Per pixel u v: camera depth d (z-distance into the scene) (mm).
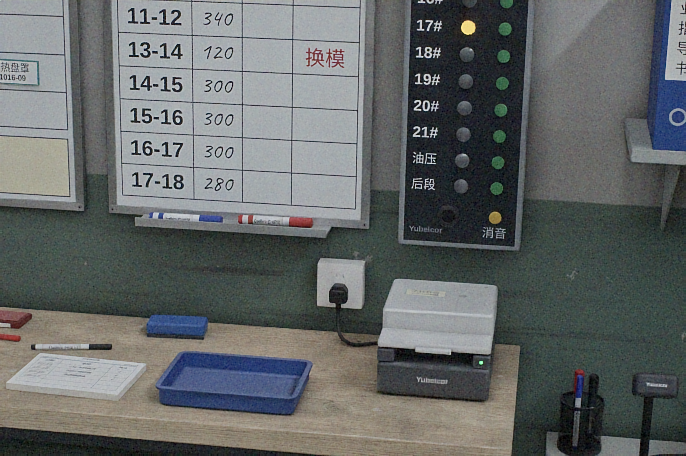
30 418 2224
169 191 2552
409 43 2349
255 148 2503
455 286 2436
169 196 2555
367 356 2465
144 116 2518
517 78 2336
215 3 2438
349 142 2472
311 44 2432
